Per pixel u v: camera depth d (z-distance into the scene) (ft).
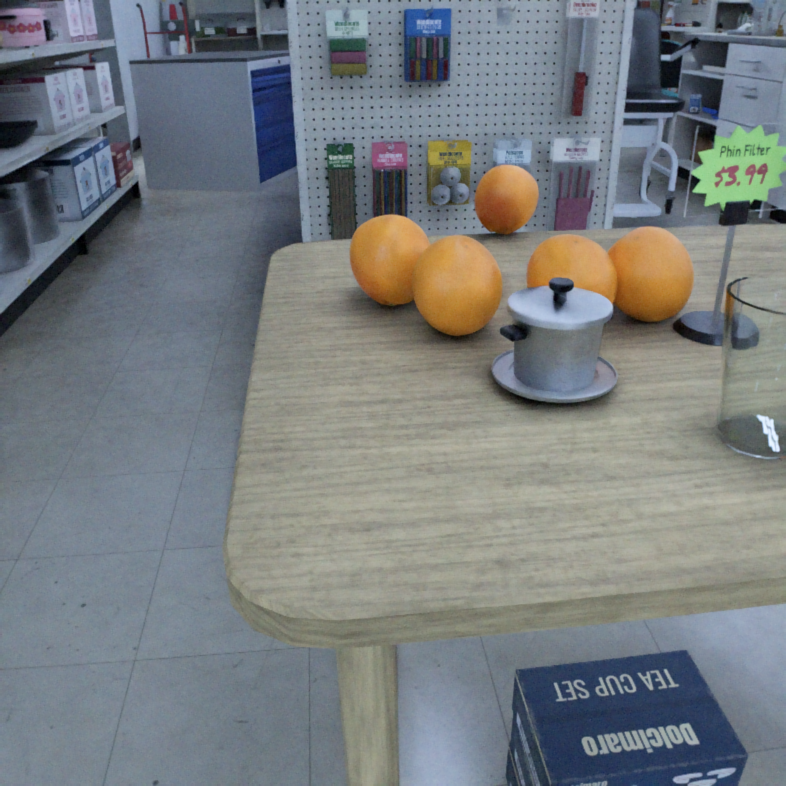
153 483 5.787
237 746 3.673
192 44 29.877
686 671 3.131
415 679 4.047
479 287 1.939
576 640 4.279
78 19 12.384
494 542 1.290
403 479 1.468
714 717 2.916
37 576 4.820
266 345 2.068
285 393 1.806
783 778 3.440
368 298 2.393
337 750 3.651
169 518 5.380
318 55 6.067
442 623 1.169
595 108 6.500
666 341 2.056
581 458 1.527
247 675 4.083
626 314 2.167
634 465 1.500
